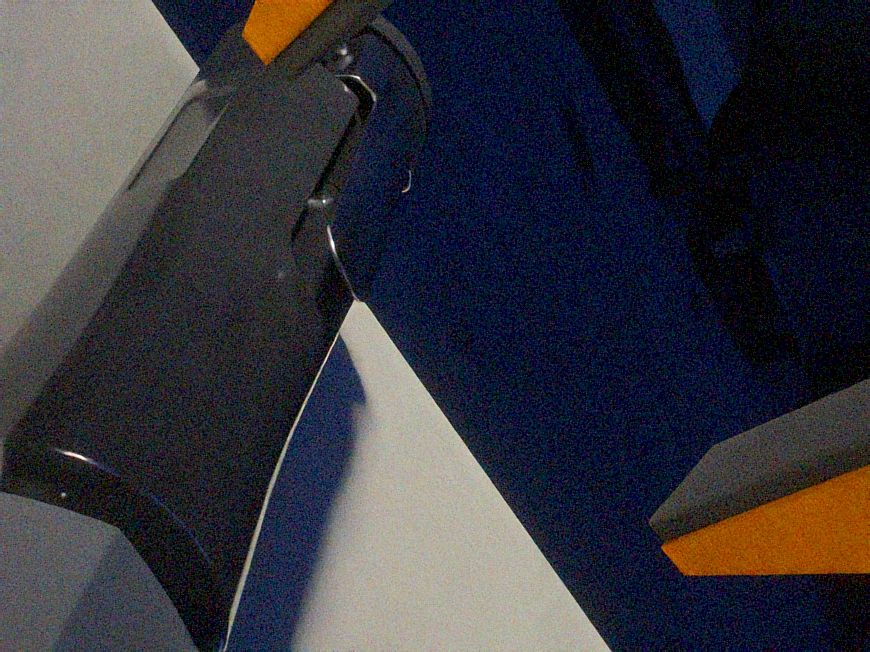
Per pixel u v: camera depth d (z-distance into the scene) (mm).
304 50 131
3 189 237
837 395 132
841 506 123
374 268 237
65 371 196
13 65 244
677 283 2792
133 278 213
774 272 2824
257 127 240
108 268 215
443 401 2038
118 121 262
